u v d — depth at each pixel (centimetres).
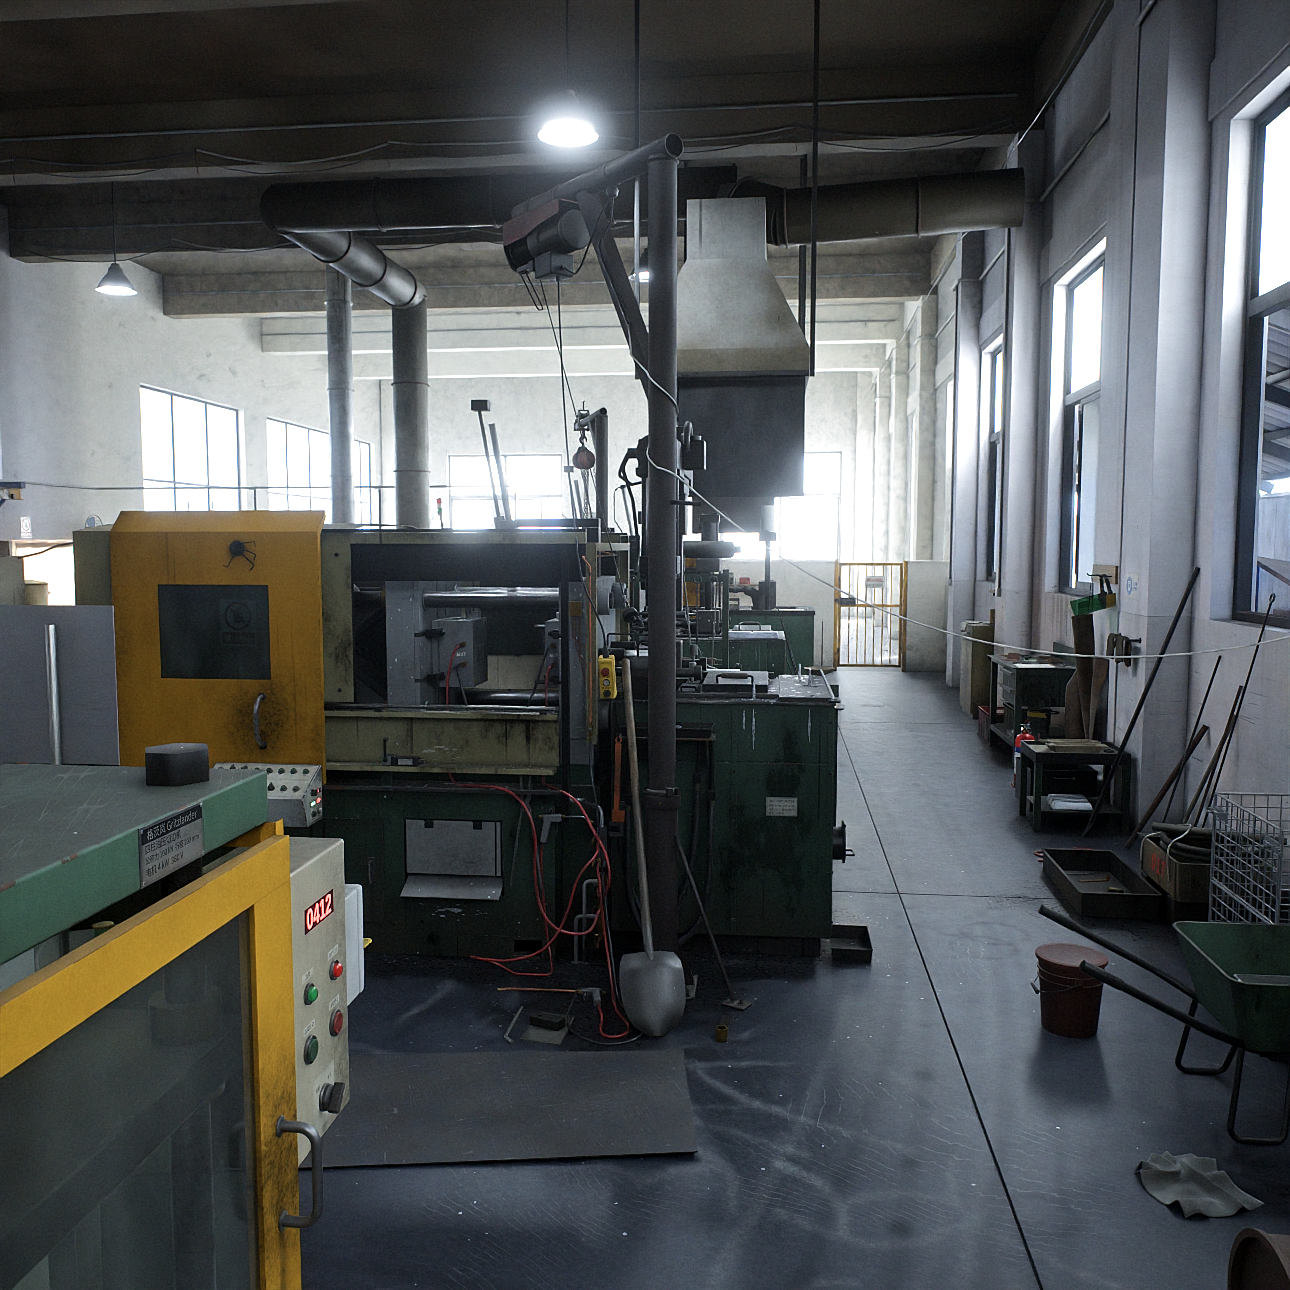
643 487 503.4
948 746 998.9
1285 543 1106.4
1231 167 622.6
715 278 876.6
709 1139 336.6
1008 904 557.8
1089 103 902.7
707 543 871.7
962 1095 363.6
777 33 995.8
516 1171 319.4
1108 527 754.0
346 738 483.8
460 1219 296.6
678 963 420.2
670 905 445.8
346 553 474.8
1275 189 601.0
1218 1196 304.4
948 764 916.4
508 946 483.3
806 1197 306.6
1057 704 897.2
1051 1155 327.8
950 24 978.7
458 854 482.3
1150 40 678.7
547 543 463.6
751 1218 297.1
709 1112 352.7
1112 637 712.3
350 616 476.9
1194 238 653.8
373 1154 326.9
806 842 476.8
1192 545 668.2
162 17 965.7
